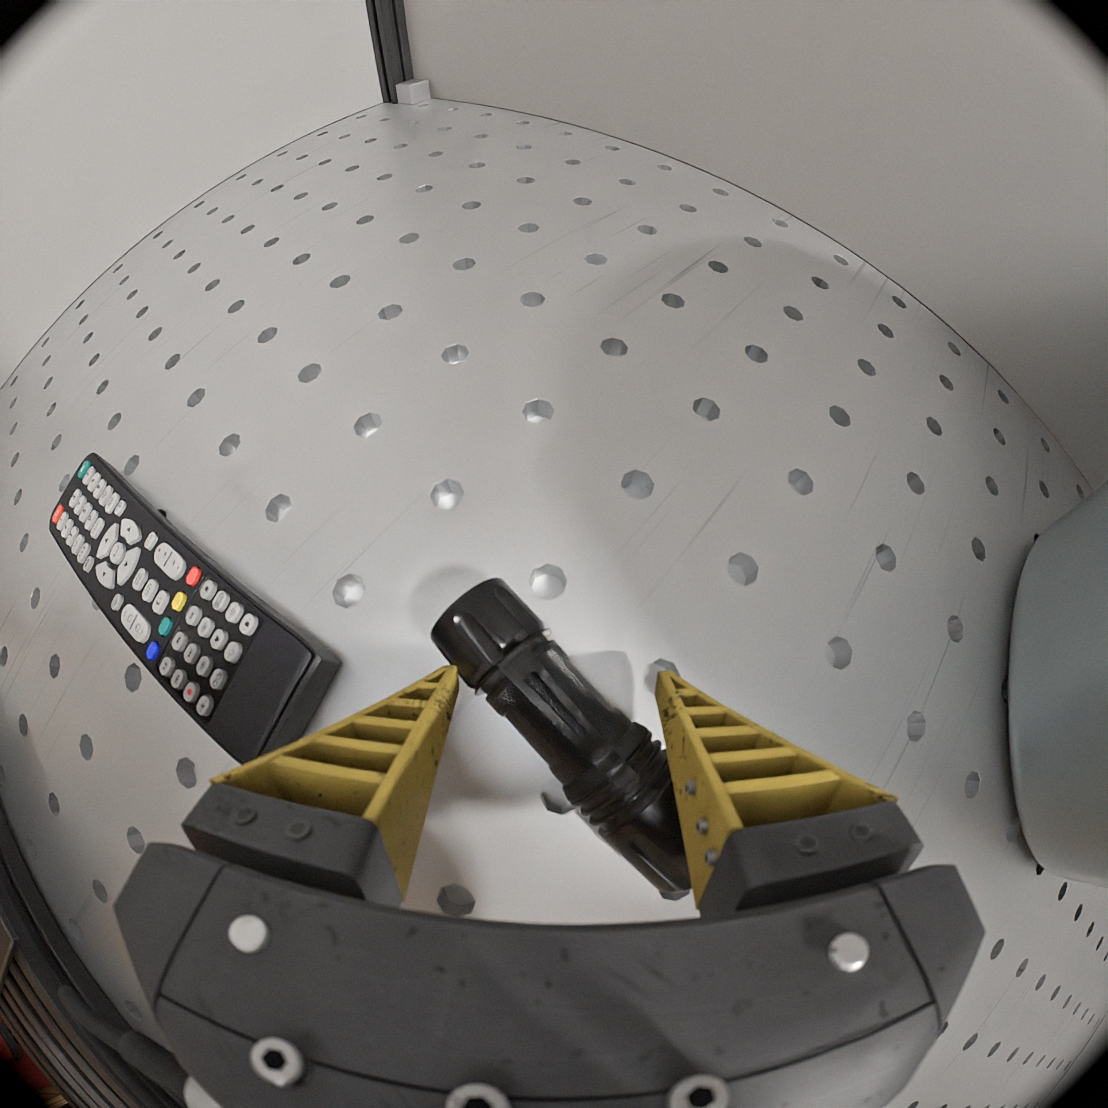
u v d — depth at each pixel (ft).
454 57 0.937
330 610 0.509
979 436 0.632
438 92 1.110
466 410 0.605
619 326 0.666
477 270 0.714
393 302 0.686
